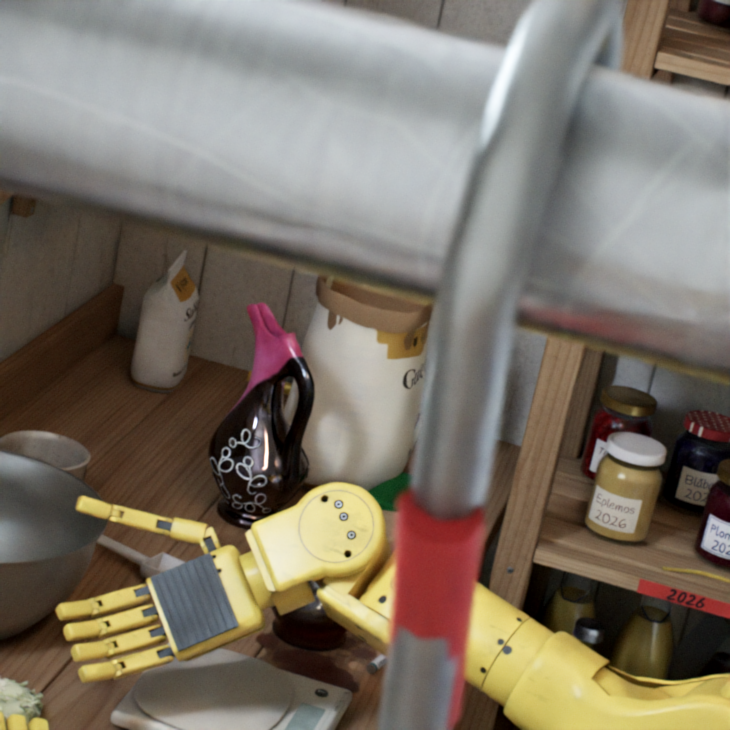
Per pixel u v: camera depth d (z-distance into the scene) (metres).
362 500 1.840
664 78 2.550
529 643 1.801
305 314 2.801
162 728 1.898
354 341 2.424
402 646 0.179
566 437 2.711
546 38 0.156
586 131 0.161
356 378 2.435
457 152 0.162
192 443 2.567
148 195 0.170
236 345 2.838
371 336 2.424
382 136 0.163
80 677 1.828
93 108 0.167
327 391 2.449
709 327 0.161
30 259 2.527
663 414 2.719
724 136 0.161
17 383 2.532
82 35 0.168
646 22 2.220
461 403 0.159
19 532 2.142
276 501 2.354
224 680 1.989
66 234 2.631
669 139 0.161
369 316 2.410
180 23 0.167
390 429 2.459
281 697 1.980
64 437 2.302
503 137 0.152
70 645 2.042
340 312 2.418
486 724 2.500
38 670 1.986
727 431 2.565
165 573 1.878
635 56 2.233
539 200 0.153
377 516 1.833
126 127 0.167
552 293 0.164
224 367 2.831
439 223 0.163
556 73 0.154
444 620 0.175
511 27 2.625
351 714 2.023
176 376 2.696
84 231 2.694
